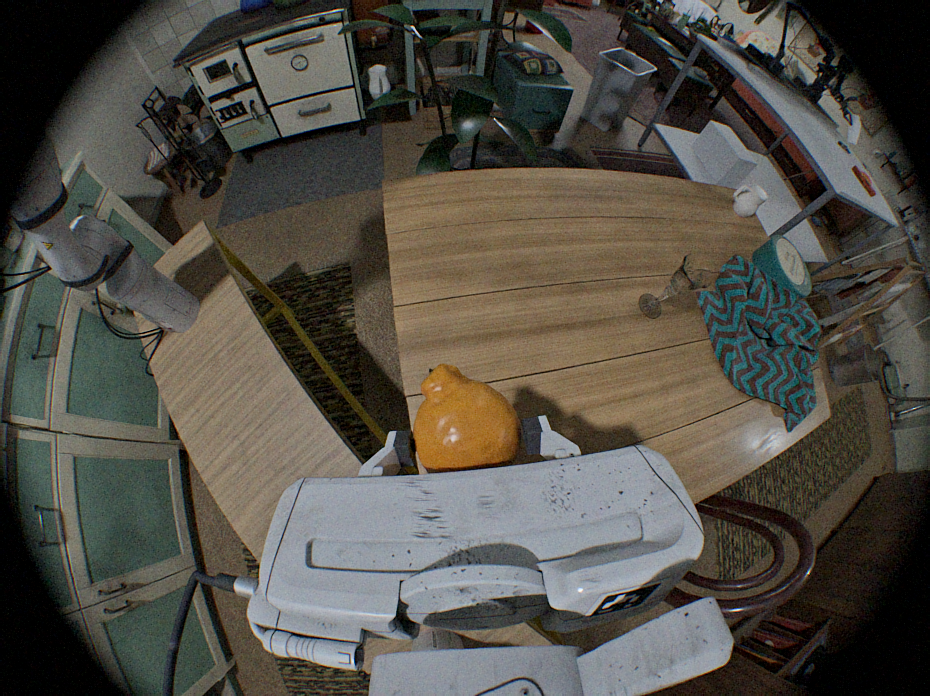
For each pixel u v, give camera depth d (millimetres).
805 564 271
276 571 100
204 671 588
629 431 452
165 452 869
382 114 1619
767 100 750
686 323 514
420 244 509
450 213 531
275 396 513
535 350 475
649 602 95
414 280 490
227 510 447
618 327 498
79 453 475
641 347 492
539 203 554
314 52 937
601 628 976
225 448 477
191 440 471
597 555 100
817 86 817
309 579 99
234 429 488
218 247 606
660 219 579
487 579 88
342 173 1455
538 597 96
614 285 519
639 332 499
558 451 162
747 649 778
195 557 888
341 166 1470
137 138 1014
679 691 688
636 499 119
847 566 740
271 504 461
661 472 126
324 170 1457
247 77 927
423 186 545
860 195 662
